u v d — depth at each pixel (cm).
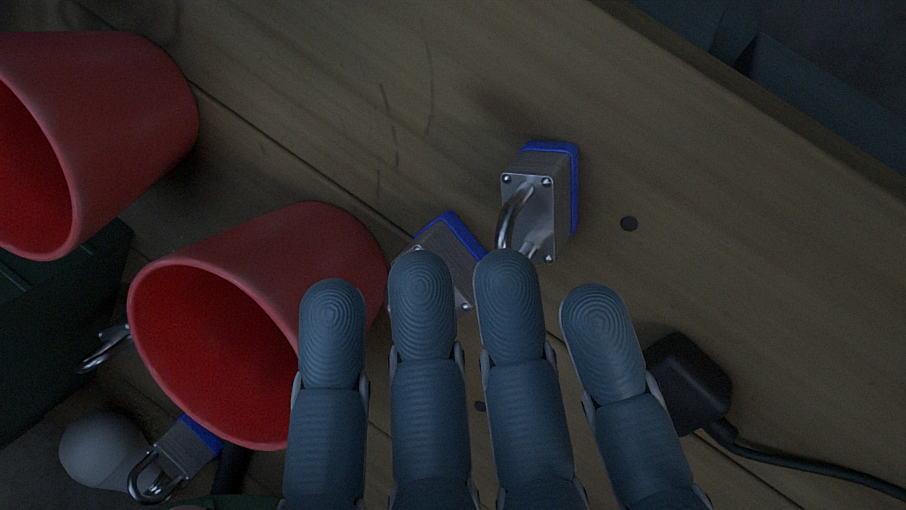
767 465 31.9
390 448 43.3
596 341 11.1
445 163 31.5
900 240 24.8
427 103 30.4
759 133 25.1
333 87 32.1
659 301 30.2
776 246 26.8
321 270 30.2
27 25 39.0
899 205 24.3
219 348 35.2
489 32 27.7
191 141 36.7
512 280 12.6
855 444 29.4
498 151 30.0
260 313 37.5
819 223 25.7
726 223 27.2
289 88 33.2
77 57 30.4
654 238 28.9
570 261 31.1
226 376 34.7
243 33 32.9
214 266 27.0
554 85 27.6
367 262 33.7
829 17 96.8
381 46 30.0
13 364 41.9
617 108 26.9
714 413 28.9
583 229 30.1
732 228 27.2
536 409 12.3
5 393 43.5
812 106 32.1
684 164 26.8
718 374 29.6
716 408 28.8
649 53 25.4
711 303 29.2
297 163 35.3
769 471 32.0
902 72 96.2
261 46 32.8
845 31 96.7
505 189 26.5
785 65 36.1
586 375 11.4
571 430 36.0
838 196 25.0
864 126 33.7
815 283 26.9
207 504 42.5
